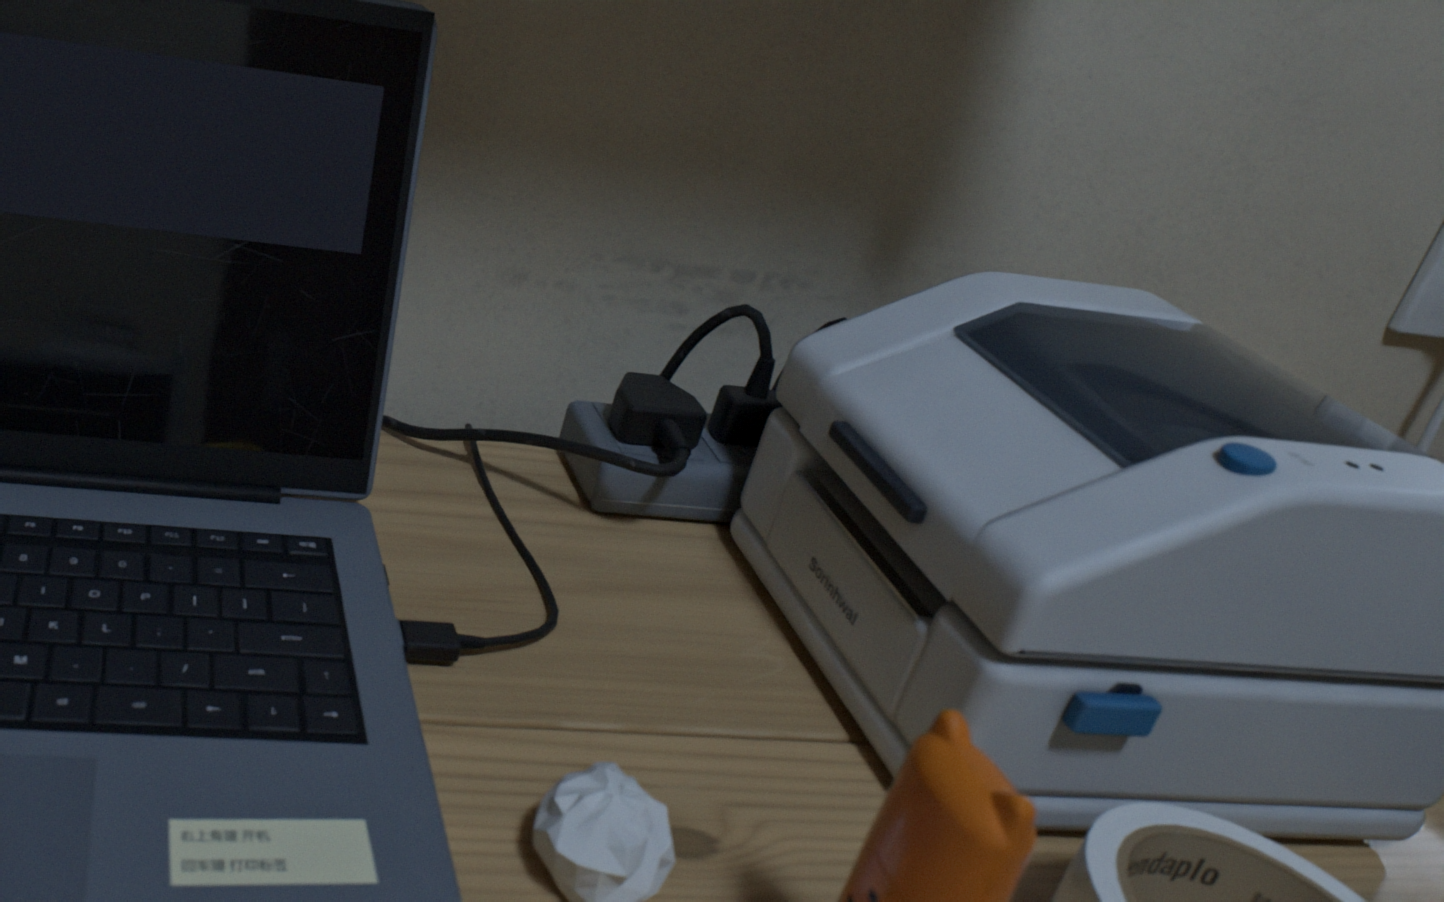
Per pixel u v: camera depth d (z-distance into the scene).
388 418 0.606
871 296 0.668
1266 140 0.661
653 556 0.549
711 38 0.599
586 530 0.559
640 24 0.591
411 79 0.508
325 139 0.504
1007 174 0.649
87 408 0.500
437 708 0.435
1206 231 0.679
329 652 0.432
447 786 0.402
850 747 0.455
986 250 0.666
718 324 0.595
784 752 0.446
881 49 0.612
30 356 0.494
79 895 0.328
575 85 0.599
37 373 0.495
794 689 0.481
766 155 0.627
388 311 0.517
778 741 0.451
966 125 0.635
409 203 0.515
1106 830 0.371
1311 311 0.710
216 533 0.485
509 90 0.596
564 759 0.423
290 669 0.421
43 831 0.344
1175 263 0.685
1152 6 0.622
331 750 0.392
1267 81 0.647
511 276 0.635
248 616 0.443
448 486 0.573
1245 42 0.637
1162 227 0.674
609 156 0.616
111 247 0.495
